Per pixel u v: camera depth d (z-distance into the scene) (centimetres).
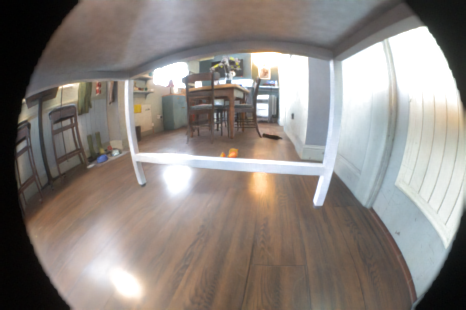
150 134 269.1
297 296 23.2
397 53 18.7
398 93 29.0
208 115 261.4
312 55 38.6
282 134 241.1
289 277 29.9
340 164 87.8
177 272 30.2
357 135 67.8
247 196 71.6
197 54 43.9
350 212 52.7
